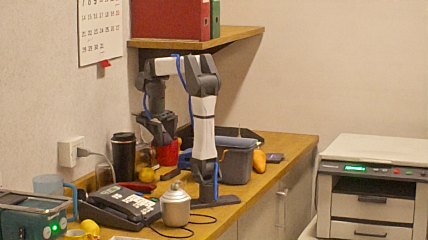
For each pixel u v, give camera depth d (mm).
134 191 2336
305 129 3366
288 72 3340
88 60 2479
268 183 2625
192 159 2361
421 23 3093
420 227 2749
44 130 2269
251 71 3399
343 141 3055
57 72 2315
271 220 2773
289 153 3011
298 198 3163
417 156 2809
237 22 3375
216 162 2360
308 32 3272
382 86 3207
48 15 2237
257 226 2609
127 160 2558
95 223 2051
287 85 3354
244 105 3443
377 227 2808
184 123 3316
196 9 2637
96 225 2046
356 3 3172
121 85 2731
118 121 2729
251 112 3439
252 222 2549
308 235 2946
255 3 3328
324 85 3296
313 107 3333
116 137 2545
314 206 3424
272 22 3319
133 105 2835
